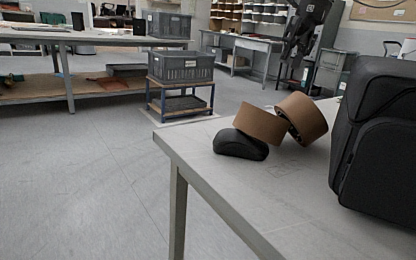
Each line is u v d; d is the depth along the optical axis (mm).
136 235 1292
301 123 436
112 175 1732
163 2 6357
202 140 484
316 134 448
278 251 266
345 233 297
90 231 1288
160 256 1194
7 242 1194
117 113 2746
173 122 2666
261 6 4561
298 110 440
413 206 286
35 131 2200
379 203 300
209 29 5635
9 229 1260
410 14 2989
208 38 6019
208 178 373
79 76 3196
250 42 4338
